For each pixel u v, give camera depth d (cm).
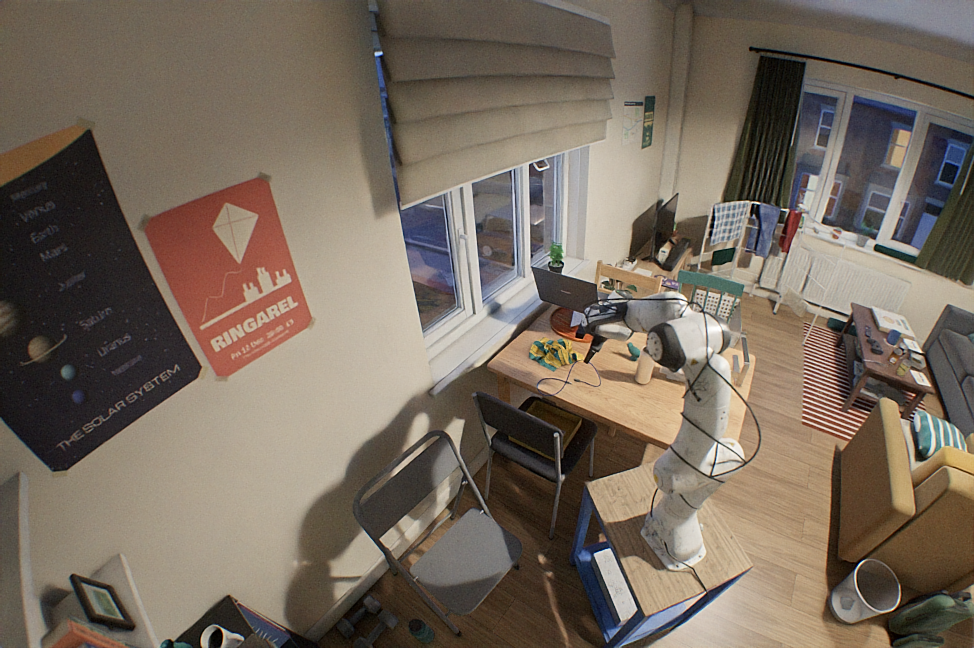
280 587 112.7
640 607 90.1
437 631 142.8
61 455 50.3
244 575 98.3
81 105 39.3
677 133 313.4
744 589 146.0
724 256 317.5
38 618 40.9
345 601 144.9
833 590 132.7
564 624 144.0
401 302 126.2
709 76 279.1
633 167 273.7
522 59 118.0
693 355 81.4
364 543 147.7
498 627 144.3
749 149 289.3
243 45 58.8
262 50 62.4
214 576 88.7
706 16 250.2
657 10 224.0
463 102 103.6
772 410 234.7
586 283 161.2
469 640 139.7
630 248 328.9
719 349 85.1
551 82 137.8
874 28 177.7
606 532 110.0
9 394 40.2
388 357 129.2
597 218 244.1
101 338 54.7
